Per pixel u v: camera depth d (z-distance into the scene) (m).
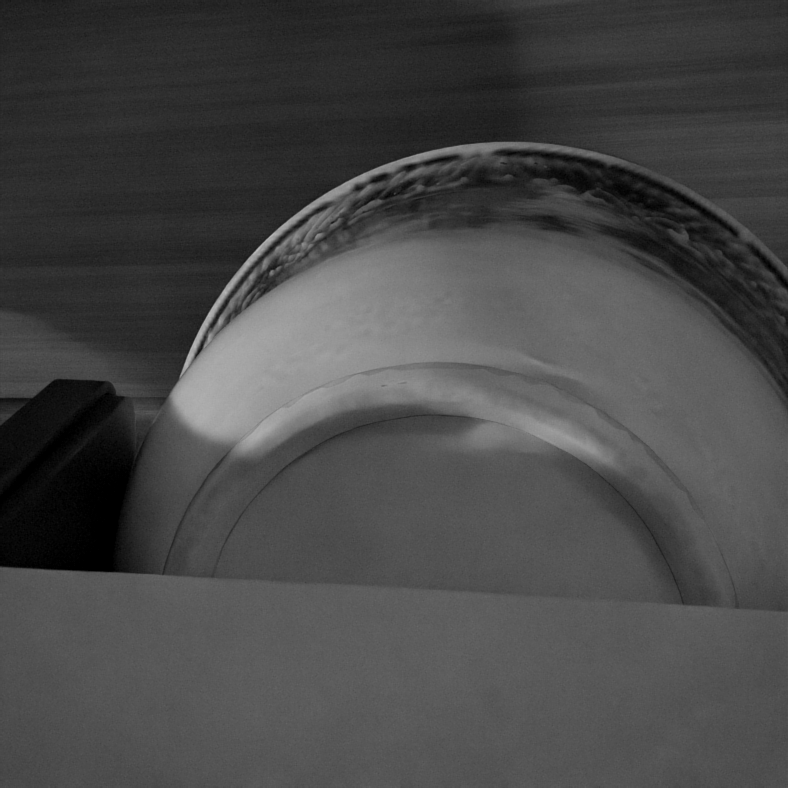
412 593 0.055
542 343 0.102
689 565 0.098
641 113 0.187
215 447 0.106
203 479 0.106
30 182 0.218
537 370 0.101
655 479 0.098
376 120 0.196
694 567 0.098
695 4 0.174
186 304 0.232
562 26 0.180
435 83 0.190
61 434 0.112
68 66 0.200
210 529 0.104
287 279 0.131
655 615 0.054
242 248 0.220
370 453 0.104
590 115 0.189
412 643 0.051
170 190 0.214
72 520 0.110
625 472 0.098
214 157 0.207
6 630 0.051
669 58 0.180
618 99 0.186
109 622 0.052
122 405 0.123
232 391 0.108
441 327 0.103
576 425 0.098
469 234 0.117
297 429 0.101
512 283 0.107
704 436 0.102
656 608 0.055
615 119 0.189
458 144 0.197
